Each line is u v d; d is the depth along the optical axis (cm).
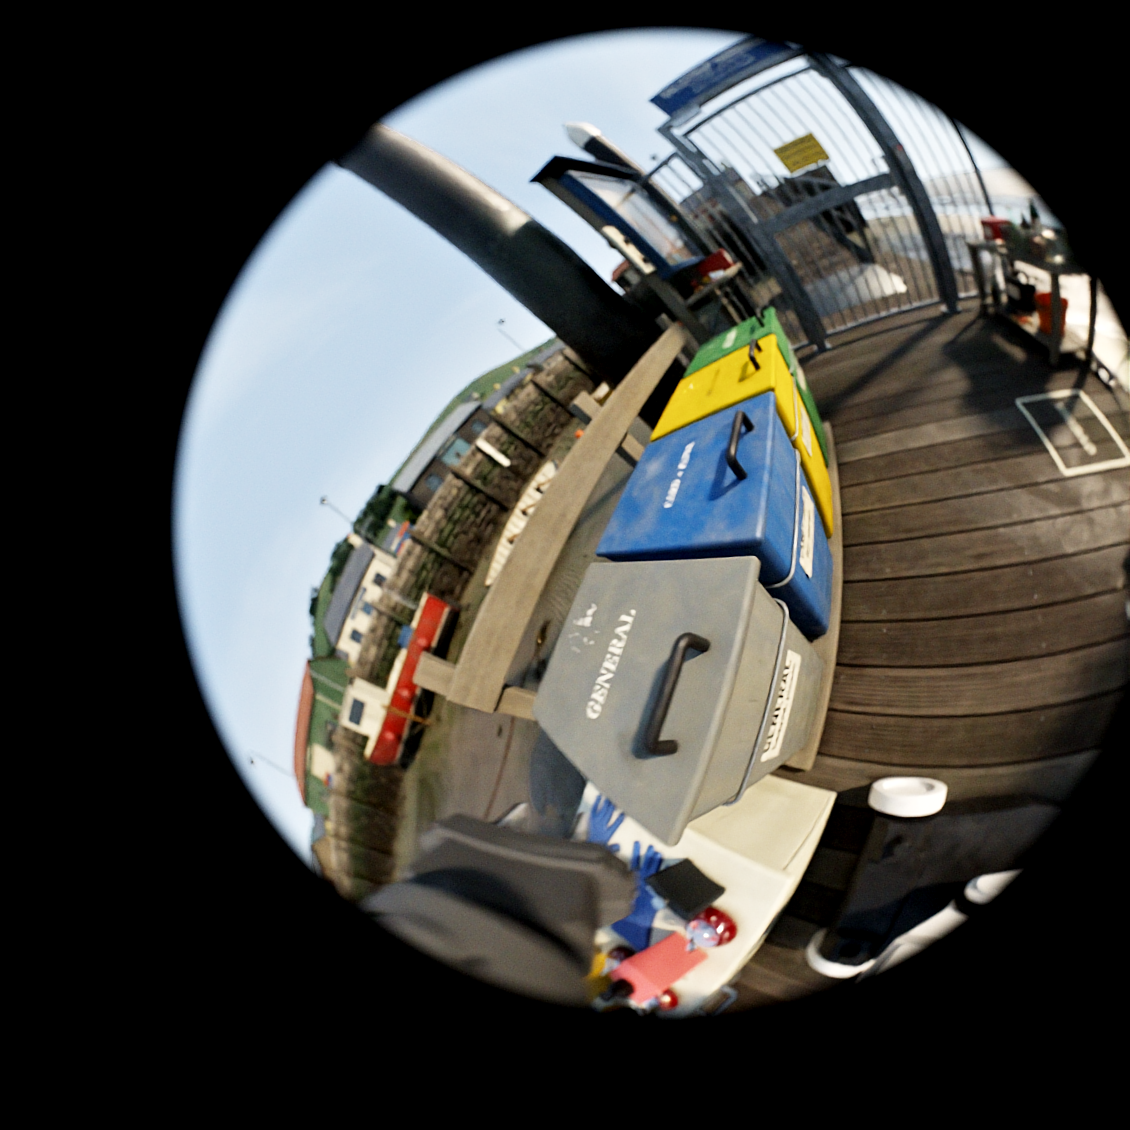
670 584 36.9
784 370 66.0
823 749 54.6
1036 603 27.8
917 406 89.5
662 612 34.8
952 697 37.6
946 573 56.3
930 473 73.7
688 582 34.9
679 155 68.1
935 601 55.3
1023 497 40.2
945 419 75.4
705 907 12.1
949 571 55.5
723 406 57.4
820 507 78.3
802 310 146.5
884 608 67.0
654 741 19.9
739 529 34.1
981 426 60.1
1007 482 46.7
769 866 16.9
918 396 90.2
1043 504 32.8
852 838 30.1
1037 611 26.7
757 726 30.0
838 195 64.4
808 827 27.6
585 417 67.8
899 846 14.9
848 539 88.9
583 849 7.0
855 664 64.3
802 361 176.3
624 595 42.2
